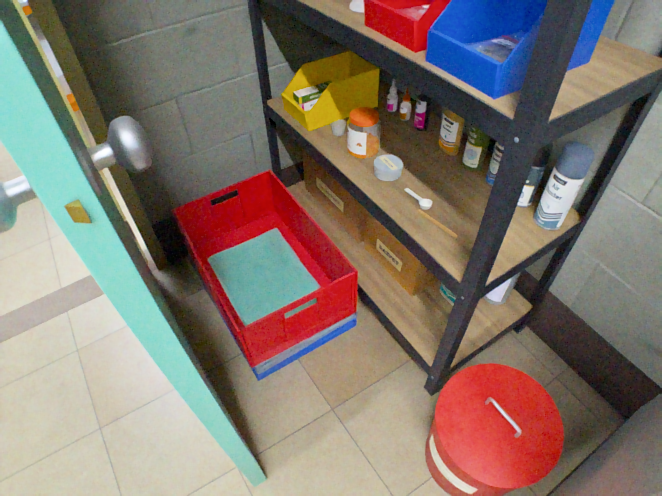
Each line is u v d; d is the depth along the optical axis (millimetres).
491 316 1244
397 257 1266
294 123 1255
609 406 1164
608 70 666
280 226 1547
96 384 1265
